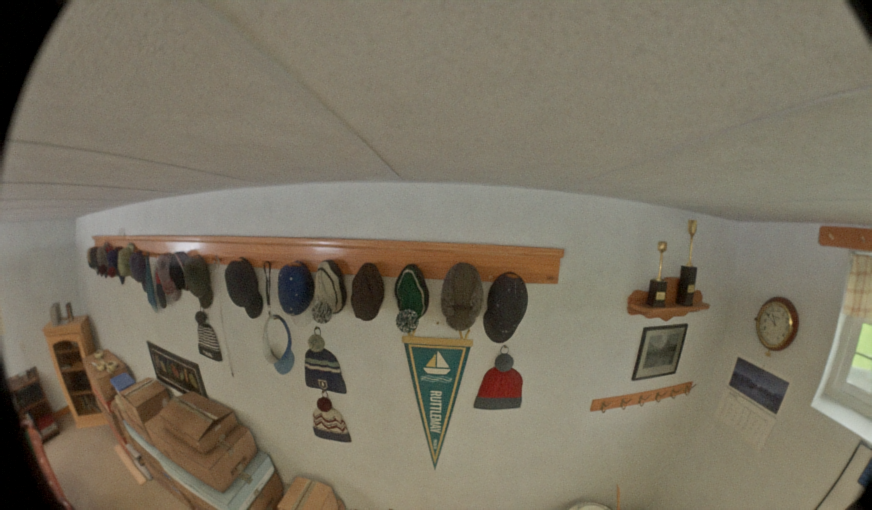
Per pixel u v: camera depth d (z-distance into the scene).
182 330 1.043
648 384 1.057
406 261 0.980
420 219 0.984
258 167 0.642
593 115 0.323
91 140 0.151
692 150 0.348
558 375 1.045
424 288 0.928
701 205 0.798
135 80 0.115
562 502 1.140
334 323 1.024
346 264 0.981
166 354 1.048
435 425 1.052
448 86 0.289
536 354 1.035
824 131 0.098
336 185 0.971
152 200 0.946
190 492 0.663
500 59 0.226
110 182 0.411
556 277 0.914
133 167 0.372
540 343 1.030
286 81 0.239
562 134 0.414
